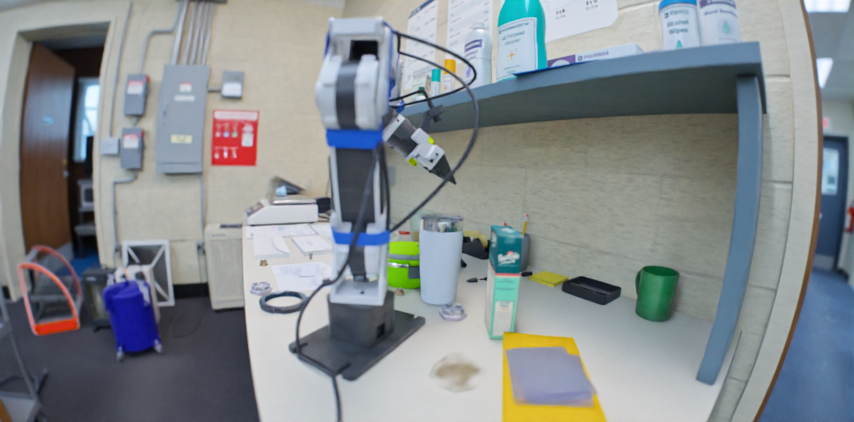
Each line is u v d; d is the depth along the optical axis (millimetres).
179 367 1263
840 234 2590
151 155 1840
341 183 422
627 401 324
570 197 823
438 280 620
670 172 598
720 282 502
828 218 2853
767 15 369
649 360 410
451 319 567
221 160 2175
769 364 382
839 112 2479
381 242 447
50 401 589
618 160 703
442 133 1306
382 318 465
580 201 797
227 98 2141
